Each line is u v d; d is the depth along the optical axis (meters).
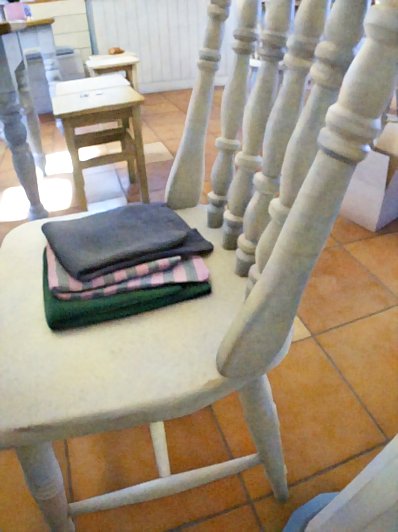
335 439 0.730
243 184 0.451
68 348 0.382
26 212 1.571
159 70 3.243
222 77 3.451
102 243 0.490
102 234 0.504
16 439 0.313
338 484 0.655
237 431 0.762
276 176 0.383
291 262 0.265
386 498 0.287
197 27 3.103
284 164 0.314
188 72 3.336
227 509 0.634
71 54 2.790
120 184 1.738
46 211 1.368
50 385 0.344
